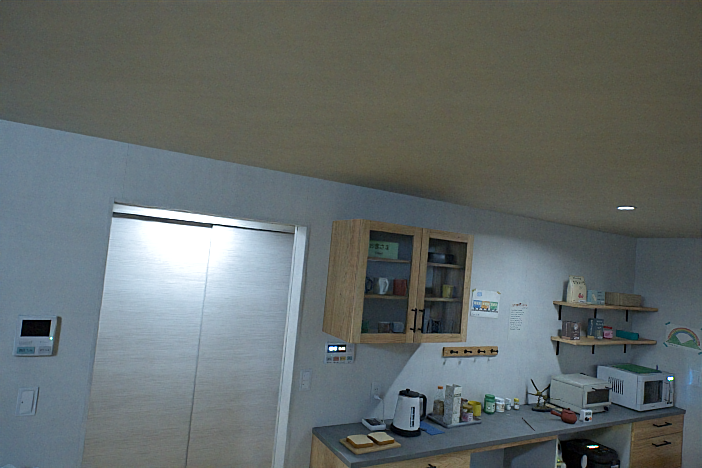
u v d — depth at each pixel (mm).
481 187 2373
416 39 890
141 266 3302
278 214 2439
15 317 1875
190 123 1651
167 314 3386
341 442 2344
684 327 3704
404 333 2424
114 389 3212
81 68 1208
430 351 2942
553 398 3400
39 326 1892
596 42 839
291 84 1184
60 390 1950
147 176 2123
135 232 3284
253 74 1141
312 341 2532
